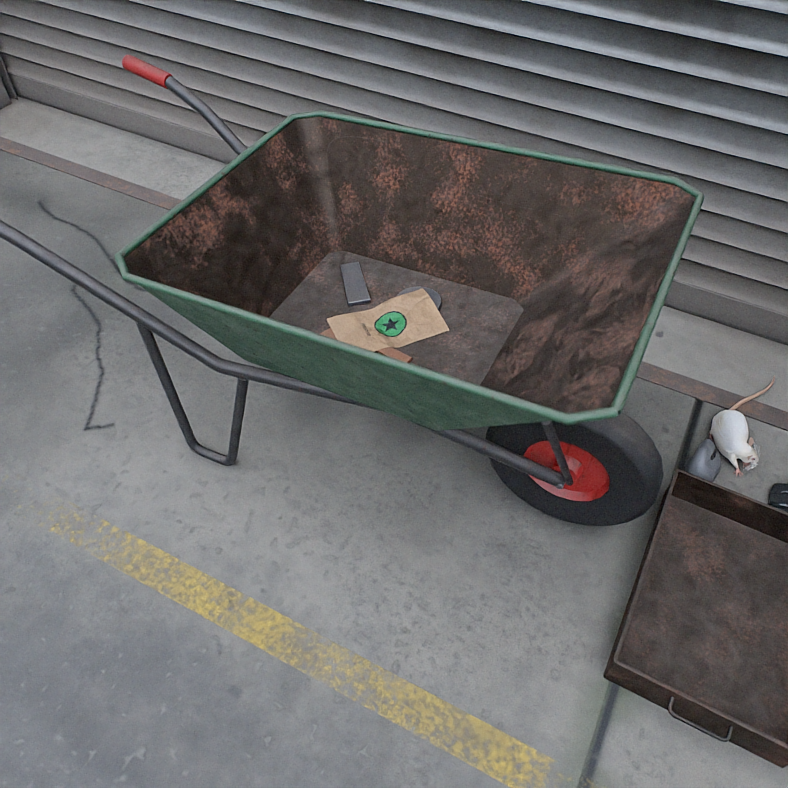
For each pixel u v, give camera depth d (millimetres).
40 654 1284
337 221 1520
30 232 2098
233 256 1328
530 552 1440
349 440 1617
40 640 1301
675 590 1387
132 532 1451
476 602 1367
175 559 1413
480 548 1443
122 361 1764
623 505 1342
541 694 1256
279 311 1411
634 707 1245
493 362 1288
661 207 1210
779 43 1407
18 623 1321
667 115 1604
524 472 1326
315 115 1448
